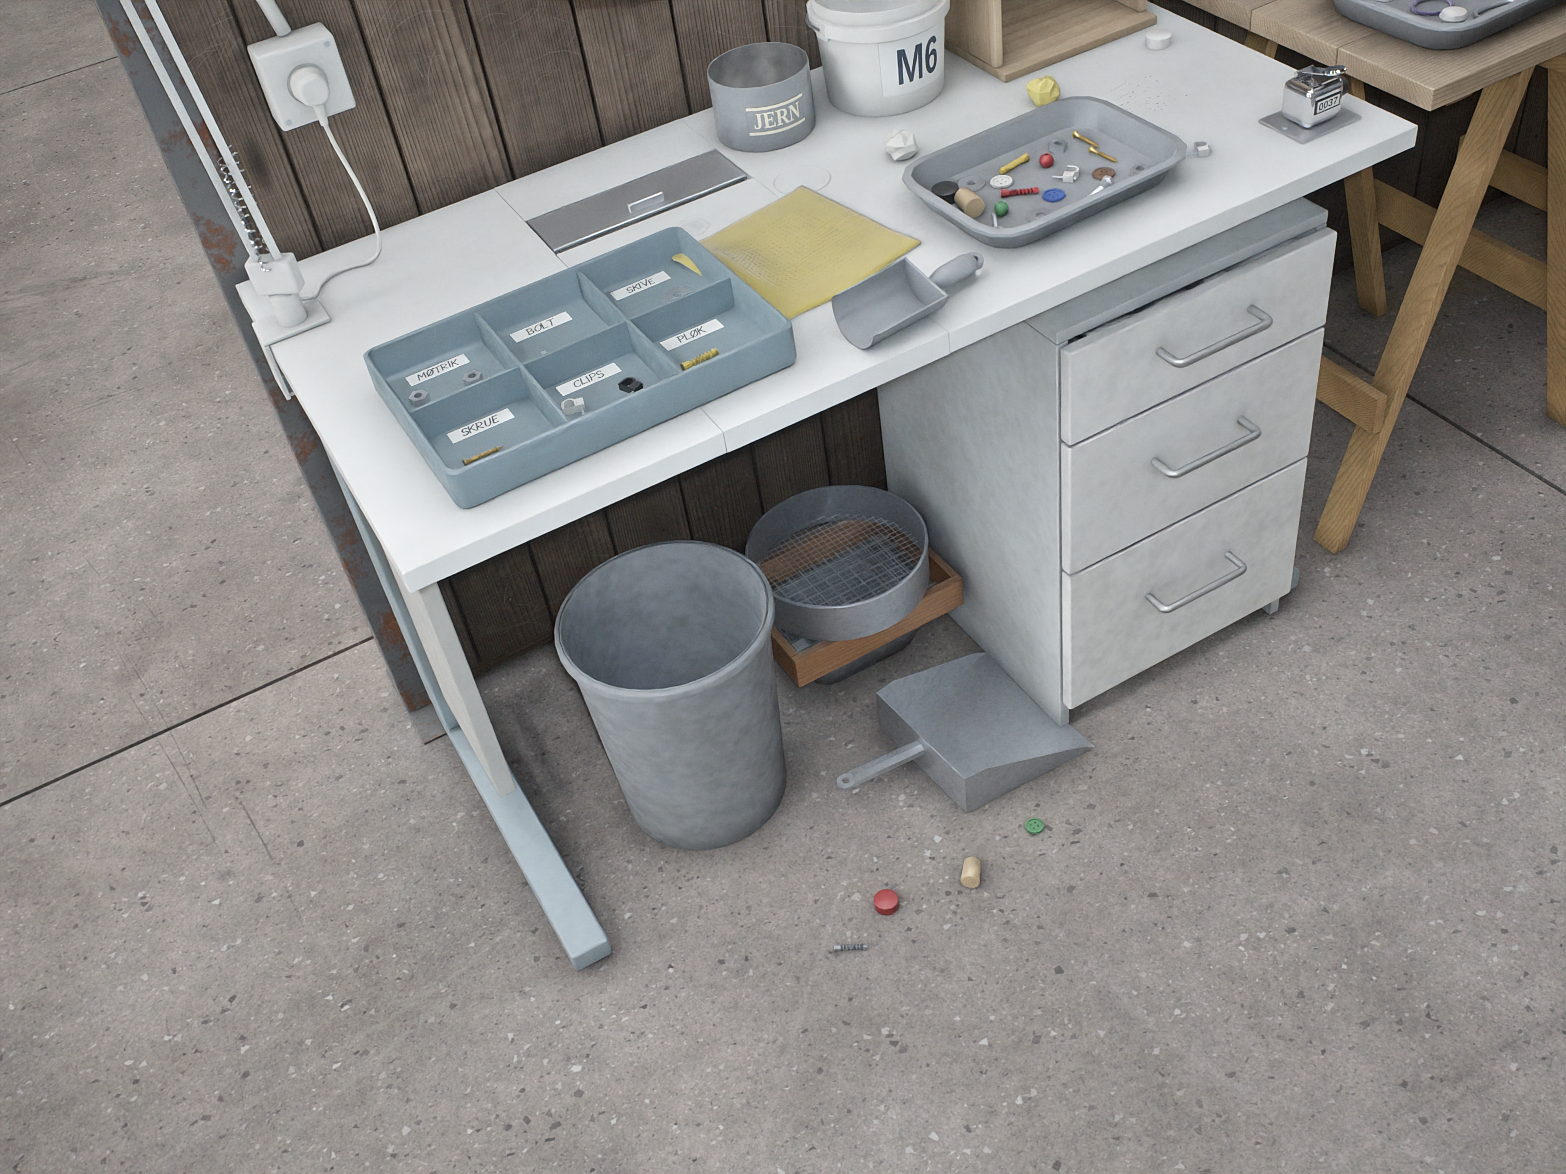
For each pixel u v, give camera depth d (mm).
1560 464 2339
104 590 2568
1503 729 1993
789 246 1653
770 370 1485
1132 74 1845
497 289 1673
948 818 2003
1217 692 2100
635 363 1528
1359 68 1771
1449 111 2652
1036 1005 1792
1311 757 2000
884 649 2194
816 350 1513
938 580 2187
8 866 2151
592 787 2119
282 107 1642
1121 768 2026
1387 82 1742
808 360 1502
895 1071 1754
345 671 2351
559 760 2163
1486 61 1718
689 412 1465
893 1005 1815
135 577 2582
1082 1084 1714
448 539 1373
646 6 1828
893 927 1894
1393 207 2473
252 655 2404
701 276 1624
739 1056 1793
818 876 1963
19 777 2275
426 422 1468
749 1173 1688
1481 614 2141
